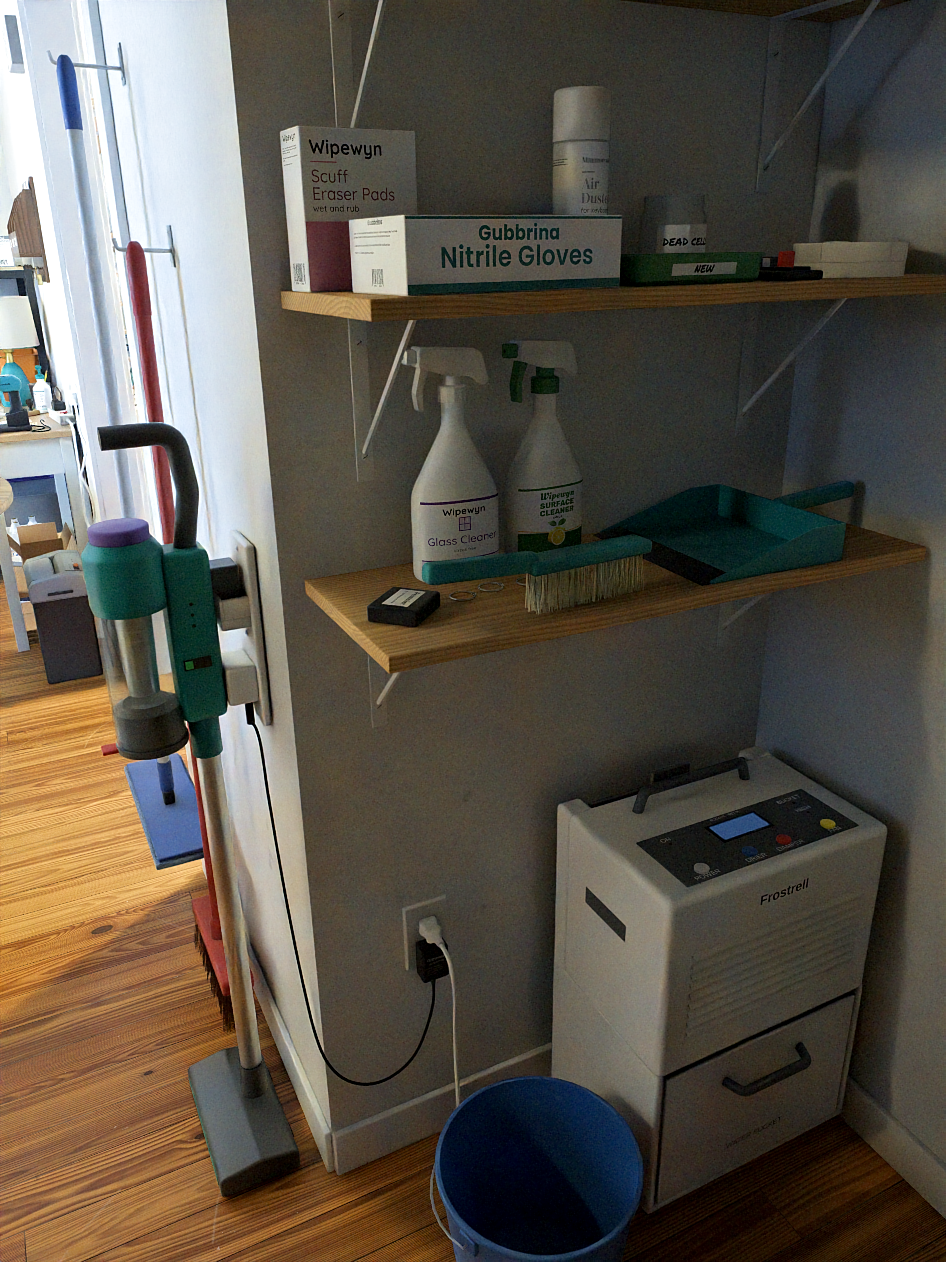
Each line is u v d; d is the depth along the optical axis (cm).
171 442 116.6
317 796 126.3
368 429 112.5
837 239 128.5
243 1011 148.8
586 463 128.3
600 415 126.8
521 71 107.4
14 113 346.1
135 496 306.7
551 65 108.7
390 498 117.1
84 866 226.8
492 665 132.2
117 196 164.5
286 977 158.6
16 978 191.8
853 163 124.1
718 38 116.8
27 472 334.4
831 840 129.9
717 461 138.3
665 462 134.2
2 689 321.2
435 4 101.0
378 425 113.4
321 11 96.4
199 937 202.4
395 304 81.7
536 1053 160.9
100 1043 175.6
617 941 130.8
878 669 135.3
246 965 146.6
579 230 90.2
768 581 112.5
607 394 126.3
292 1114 160.3
